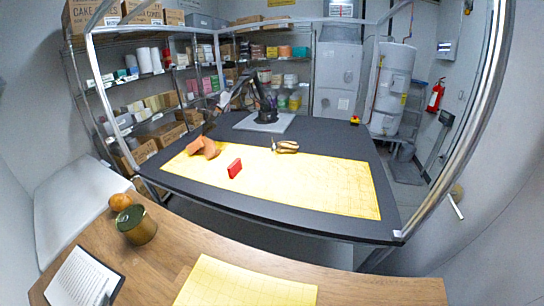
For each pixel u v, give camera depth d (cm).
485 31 60.4
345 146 94.1
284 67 246.0
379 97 178.5
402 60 141.5
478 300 15.0
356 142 98.4
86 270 22.3
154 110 133.7
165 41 147.1
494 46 11.4
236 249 36.8
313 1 176.5
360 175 70.5
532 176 11.4
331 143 97.6
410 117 219.5
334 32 155.3
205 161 83.5
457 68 112.9
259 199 60.6
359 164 77.8
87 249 27.9
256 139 104.5
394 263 64.7
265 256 35.4
